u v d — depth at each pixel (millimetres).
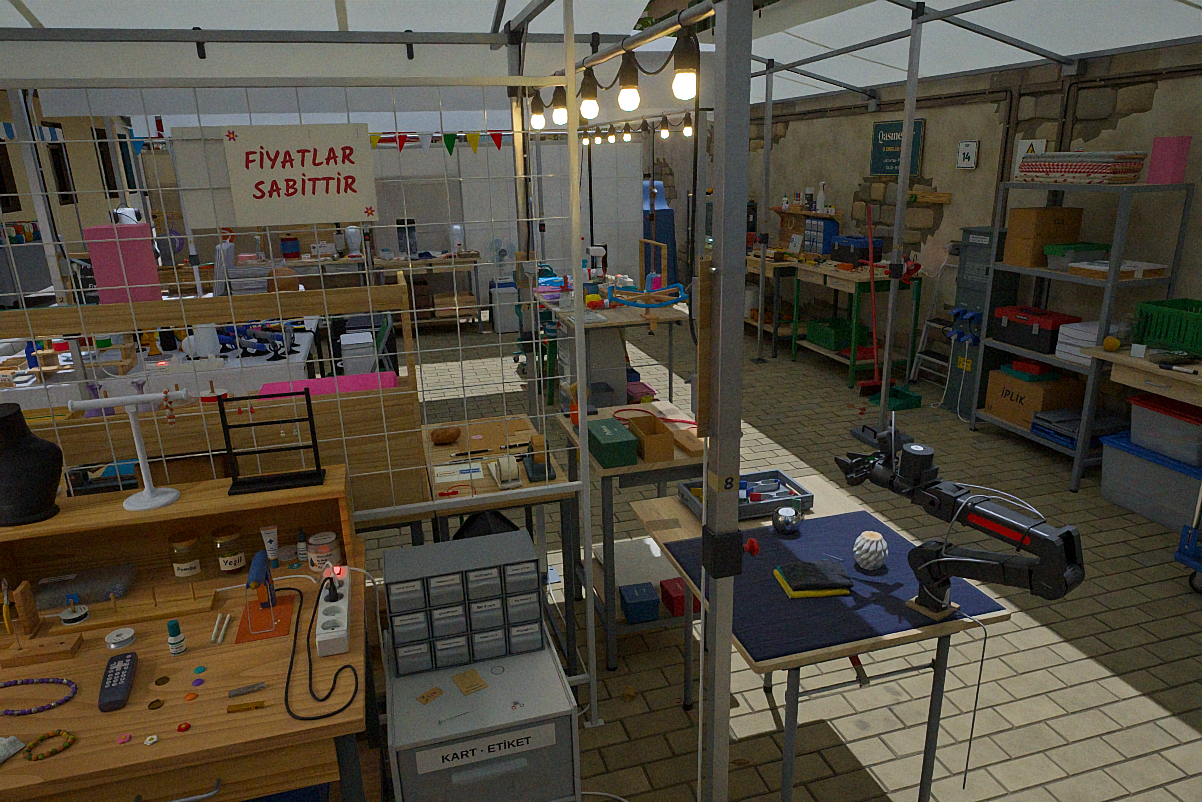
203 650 1518
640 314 4558
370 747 2078
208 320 1822
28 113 3109
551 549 3452
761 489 2237
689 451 2423
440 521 2151
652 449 2370
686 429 2597
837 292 6535
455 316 7746
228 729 1302
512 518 3763
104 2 2490
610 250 8568
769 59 5730
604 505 2434
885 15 4294
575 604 3022
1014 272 4686
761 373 6102
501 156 8002
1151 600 2938
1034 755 2208
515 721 1460
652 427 2551
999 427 4787
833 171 6688
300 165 1712
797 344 6378
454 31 2937
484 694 1534
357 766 1373
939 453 4409
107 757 1247
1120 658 2612
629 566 2897
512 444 2569
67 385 3468
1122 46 3982
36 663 1490
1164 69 3829
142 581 1779
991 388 4609
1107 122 4191
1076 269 3937
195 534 1764
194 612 1642
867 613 1665
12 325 1716
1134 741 2249
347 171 1742
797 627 1623
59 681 1426
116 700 1351
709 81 3736
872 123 6114
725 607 1358
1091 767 2160
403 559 1609
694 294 1250
